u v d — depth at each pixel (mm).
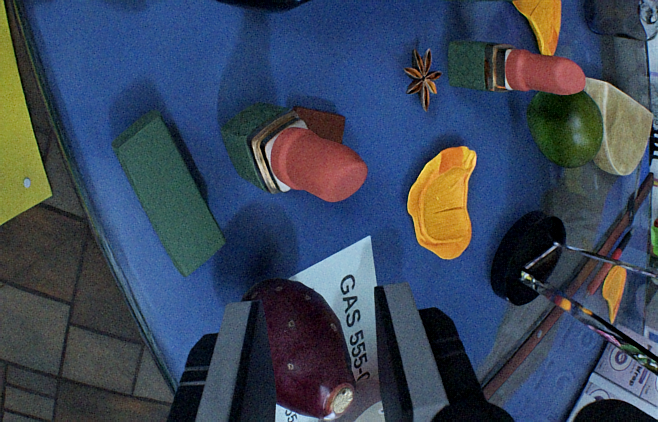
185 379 82
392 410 78
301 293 234
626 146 426
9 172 921
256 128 216
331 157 174
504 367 426
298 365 210
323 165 175
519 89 274
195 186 215
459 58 302
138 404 1215
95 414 1151
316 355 211
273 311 225
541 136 326
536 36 351
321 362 209
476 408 60
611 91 390
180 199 211
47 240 1011
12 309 986
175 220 212
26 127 924
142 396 1217
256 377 83
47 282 1027
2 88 873
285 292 234
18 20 179
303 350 212
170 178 207
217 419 66
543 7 352
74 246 1051
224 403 69
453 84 312
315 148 183
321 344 214
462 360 78
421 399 66
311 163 181
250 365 79
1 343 980
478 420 56
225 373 76
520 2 334
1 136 894
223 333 86
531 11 344
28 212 973
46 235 1008
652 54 1433
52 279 1033
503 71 275
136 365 1193
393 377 73
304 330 217
